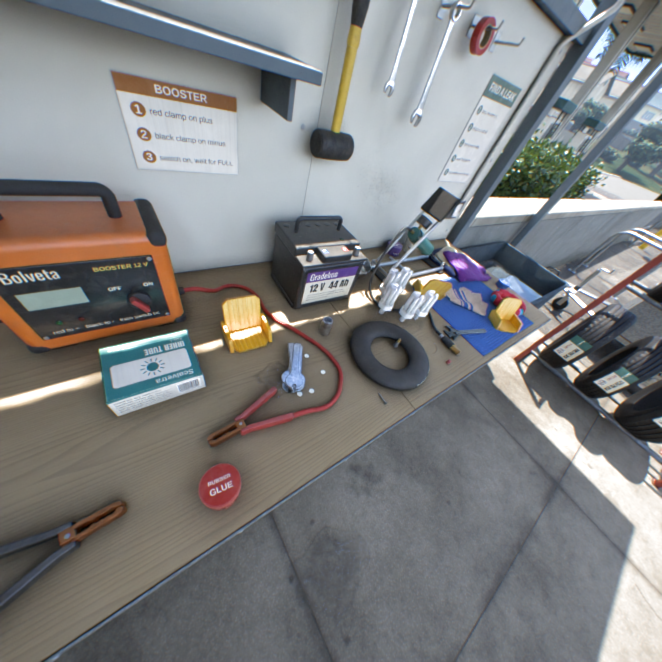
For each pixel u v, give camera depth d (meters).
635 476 1.823
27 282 0.376
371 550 1.151
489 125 0.919
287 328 0.678
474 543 1.278
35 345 0.453
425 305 0.784
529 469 1.634
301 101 0.559
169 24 0.309
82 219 0.401
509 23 0.680
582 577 1.307
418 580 1.126
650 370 1.685
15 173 0.420
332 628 0.966
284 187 0.684
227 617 0.917
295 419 0.525
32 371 0.457
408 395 0.639
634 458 1.933
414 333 0.800
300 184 0.702
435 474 1.453
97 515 0.348
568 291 2.988
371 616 1.015
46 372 0.462
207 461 0.438
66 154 0.434
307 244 0.641
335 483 1.289
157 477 0.406
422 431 1.610
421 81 0.669
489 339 0.878
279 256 0.716
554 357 2.058
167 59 0.417
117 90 0.411
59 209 0.402
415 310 0.768
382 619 1.017
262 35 0.454
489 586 1.179
